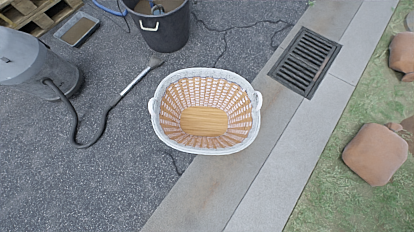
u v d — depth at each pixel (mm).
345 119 981
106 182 875
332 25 1241
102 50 1165
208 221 817
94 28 1204
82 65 1123
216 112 993
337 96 1026
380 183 792
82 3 1297
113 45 1179
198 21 1253
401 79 1052
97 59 1139
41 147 938
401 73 1095
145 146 938
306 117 987
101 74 1099
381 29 1203
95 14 1280
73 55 1151
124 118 995
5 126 980
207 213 830
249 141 640
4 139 954
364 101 1028
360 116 995
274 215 811
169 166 901
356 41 1174
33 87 808
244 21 1252
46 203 843
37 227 808
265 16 1268
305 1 1321
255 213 818
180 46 1135
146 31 947
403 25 1234
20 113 1007
